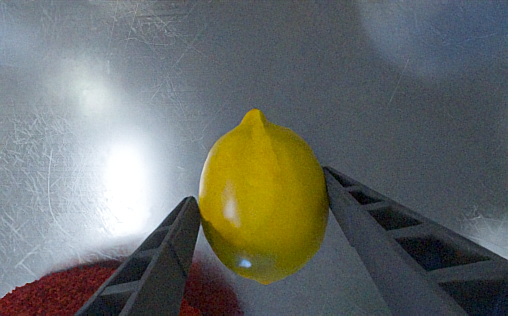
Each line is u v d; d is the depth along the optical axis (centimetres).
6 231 13.5
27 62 12.6
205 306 12.8
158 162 12.4
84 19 12.1
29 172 13.1
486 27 10.6
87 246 13.1
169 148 12.3
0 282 13.8
